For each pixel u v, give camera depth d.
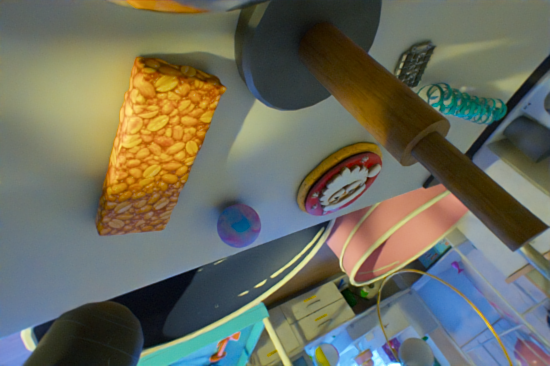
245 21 0.165
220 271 0.970
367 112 0.153
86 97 0.161
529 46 0.343
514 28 0.305
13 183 0.175
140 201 0.208
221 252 0.337
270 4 0.158
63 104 0.158
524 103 2.326
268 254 0.945
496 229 0.122
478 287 3.551
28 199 0.185
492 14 0.273
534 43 0.344
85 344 0.087
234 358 1.469
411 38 0.245
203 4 0.065
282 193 0.313
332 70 0.167
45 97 0.152
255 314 1.110
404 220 0.757
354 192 0.352
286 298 3.214
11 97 0.146
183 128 0.183
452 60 0.292
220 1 0.065
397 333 3.327
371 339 3.305
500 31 0.297
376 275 1.091
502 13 0.279
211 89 0.174
